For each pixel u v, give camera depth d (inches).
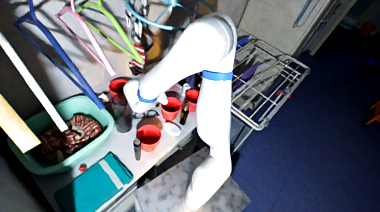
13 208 18.09
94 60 35.49
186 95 42.65
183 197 32.79
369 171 86.64
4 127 12.71
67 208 27.21
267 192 71.48
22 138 13.02
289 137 90.36
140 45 25.55
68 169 30.88
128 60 42.10
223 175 23.35
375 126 107.26
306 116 101.74
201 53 13.71
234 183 36.04
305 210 69.91
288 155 83.78
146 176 51.01
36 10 24.40
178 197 32.64
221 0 55.63
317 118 102.38
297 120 98.56
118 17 33.81
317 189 76.13
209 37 12.90
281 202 70.10
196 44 13.51
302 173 79.43
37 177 29.74
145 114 40.96
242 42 69.66
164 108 41.52
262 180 74.12
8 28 23.39
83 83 15.94
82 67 34.48
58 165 27.31
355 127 103.58
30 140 13.23
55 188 29.27
